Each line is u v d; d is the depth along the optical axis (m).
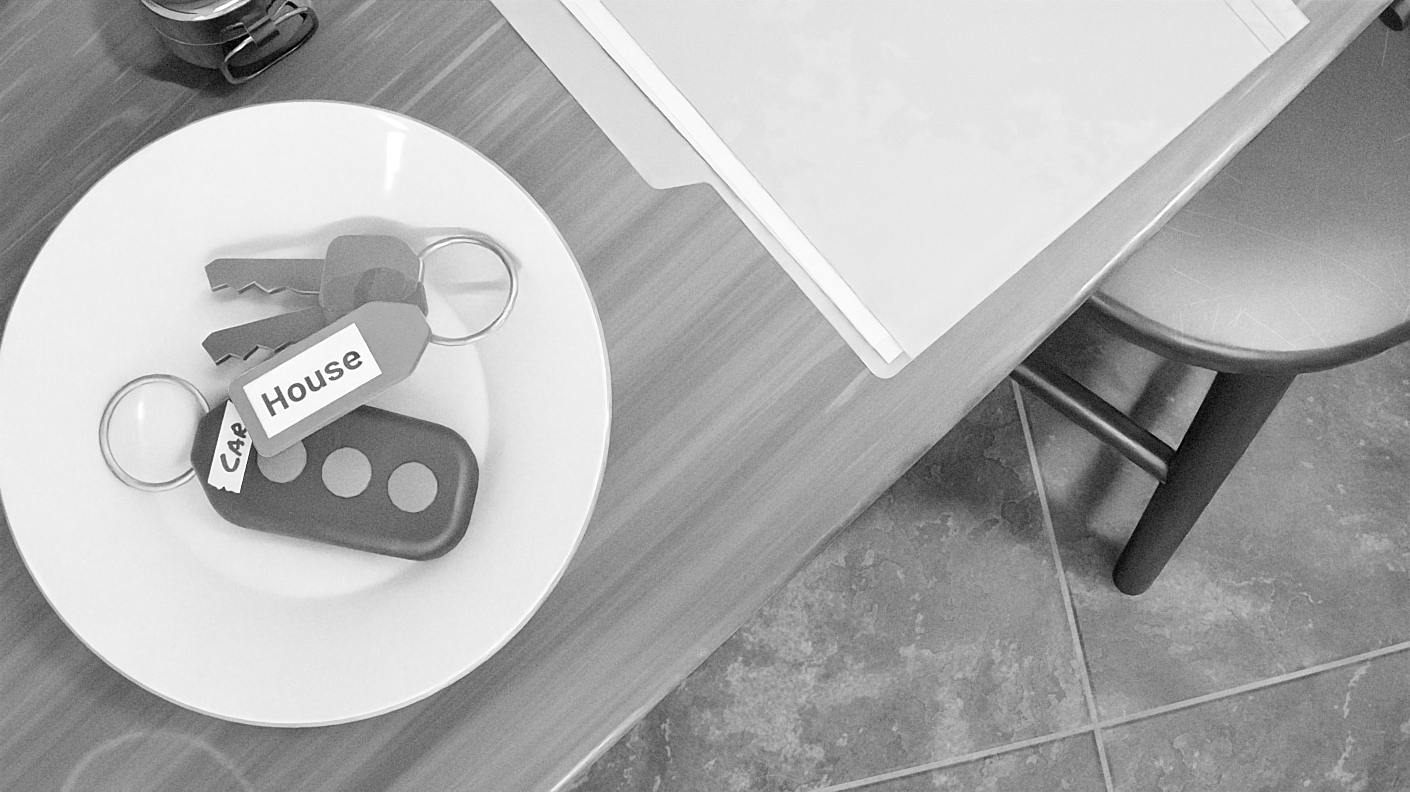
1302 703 1.190
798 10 0.458
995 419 1.216
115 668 0.404
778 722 1.184
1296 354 0.768
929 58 0.457
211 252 0.438
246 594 0.428
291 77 0.457
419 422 0.424
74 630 0.405
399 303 0.420
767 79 0.455
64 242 0.420
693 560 0.441
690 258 0.452
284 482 0.419
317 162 0.432
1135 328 0.771
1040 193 0.452
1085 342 1.225
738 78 0.455
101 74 0.457
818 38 0.457
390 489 0.420
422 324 0.418
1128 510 1.208
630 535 0.441
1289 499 1.211
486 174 0.424
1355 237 0.777
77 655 0.435
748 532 0.442
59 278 0.421
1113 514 1.208
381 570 0.431
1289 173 0.782
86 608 0.409
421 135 0.425
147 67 0.457
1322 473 1.214
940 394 0.448
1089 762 1.183
